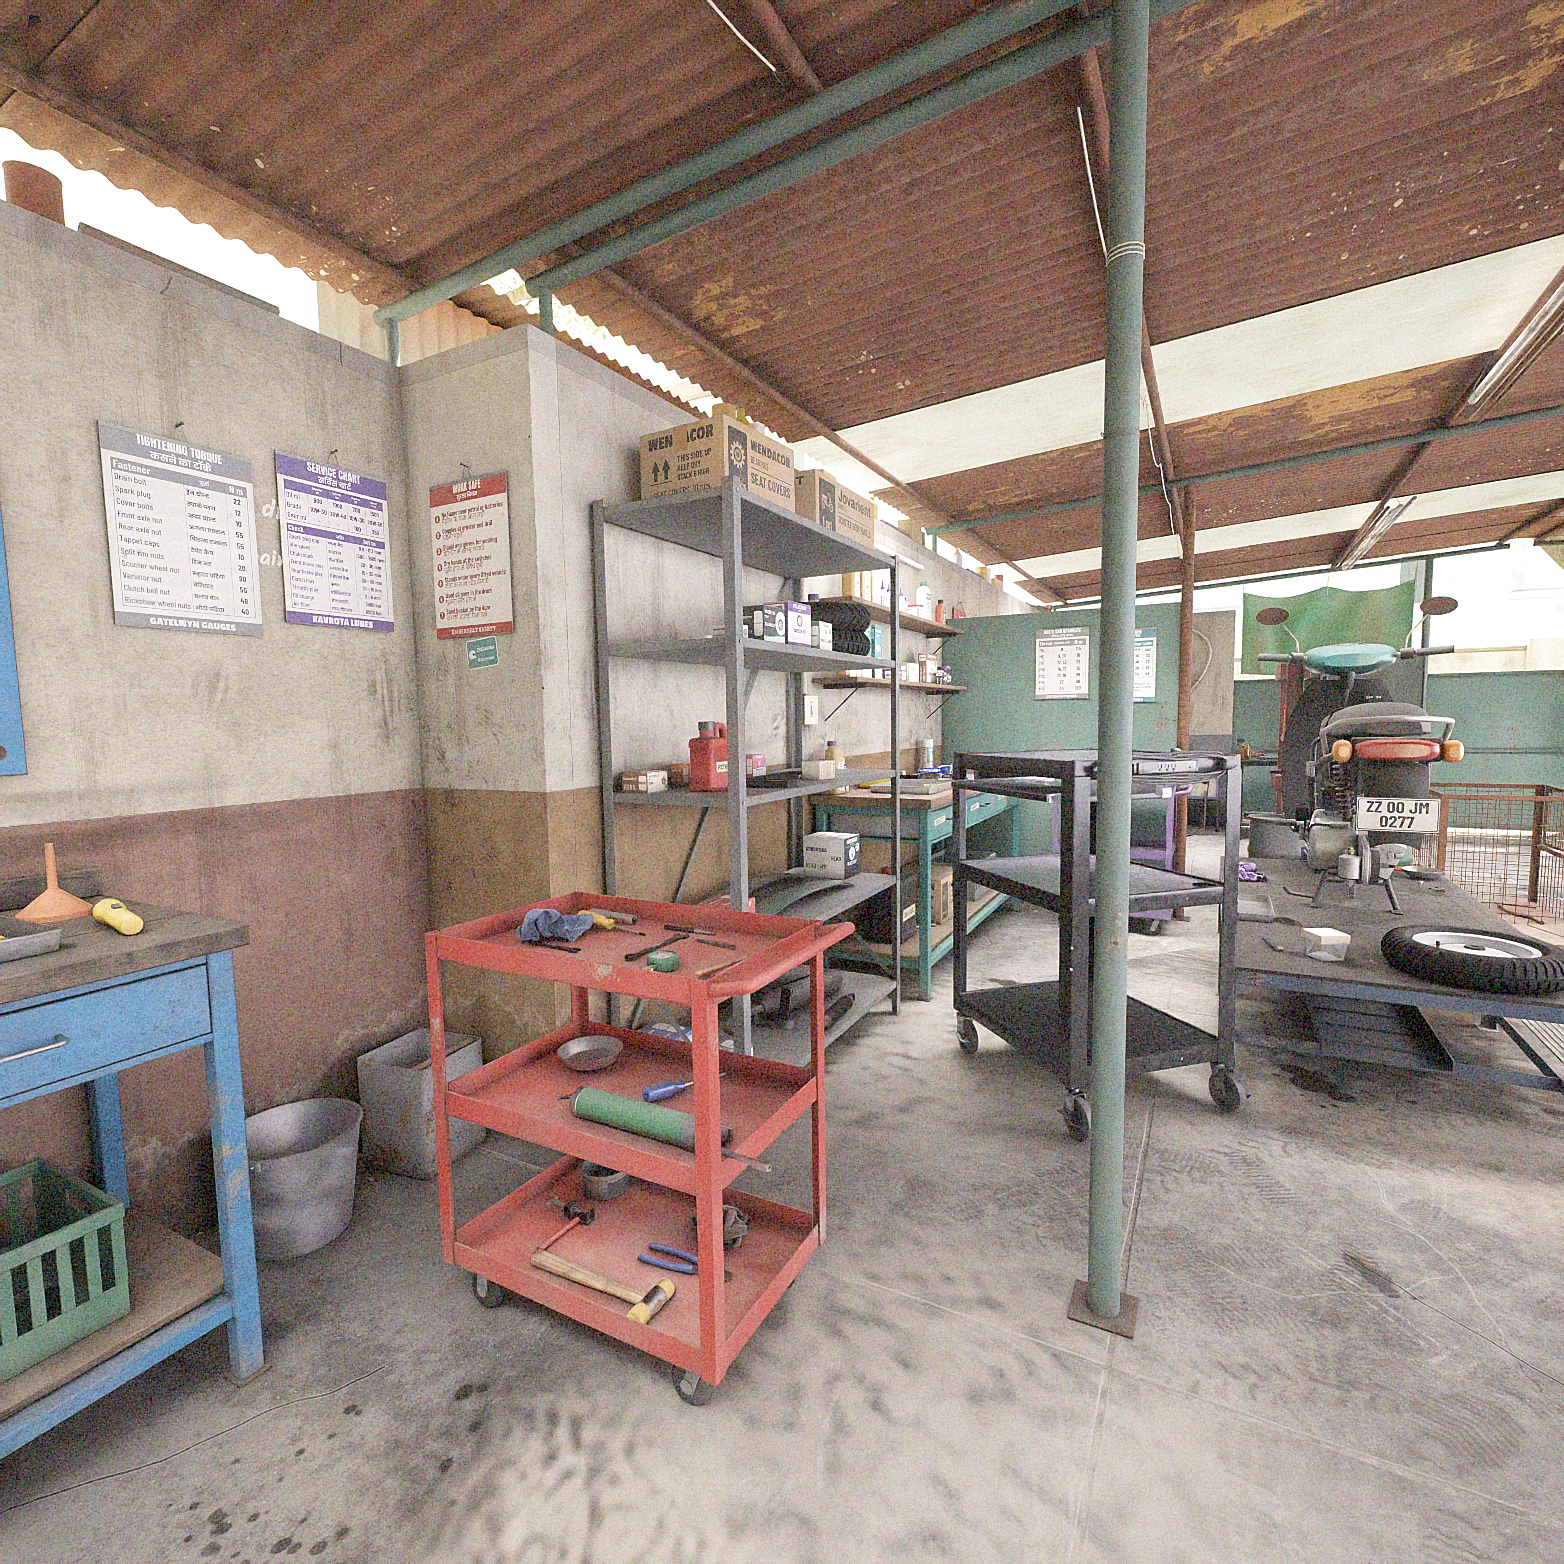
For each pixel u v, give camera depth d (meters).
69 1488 1.256
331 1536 1.175
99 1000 1.249
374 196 1.931
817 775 2.678
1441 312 2.801
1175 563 7.205
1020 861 2.824
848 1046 2.895
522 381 2.056
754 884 2.781
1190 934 4.280
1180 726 4.501
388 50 1.537
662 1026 2.457
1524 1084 2.324
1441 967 2.212
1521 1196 1.945
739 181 1.826
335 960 2.155
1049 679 4.828
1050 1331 1.544
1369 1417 1.345
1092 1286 1.583
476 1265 1.578
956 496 4.672
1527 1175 2.031
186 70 1.537
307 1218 1.790
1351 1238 1.801
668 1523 1.186
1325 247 2.382
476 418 2.145
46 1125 1.627
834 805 3.473
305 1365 1.491
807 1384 1.430
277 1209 1.756
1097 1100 1.546
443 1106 1.579
